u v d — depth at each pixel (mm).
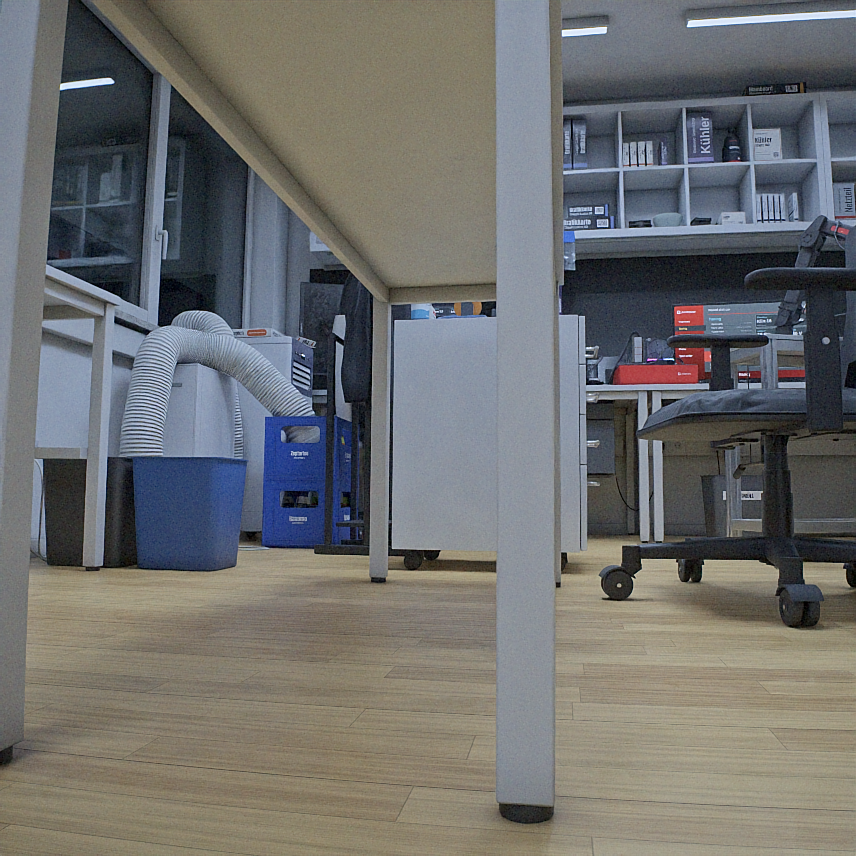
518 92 551
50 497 2194
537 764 504
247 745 658
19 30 635
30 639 1100
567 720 741
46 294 1888
